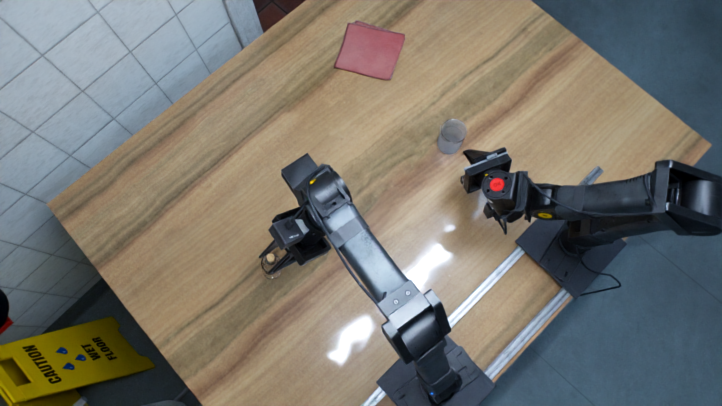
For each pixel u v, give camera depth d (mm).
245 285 1115
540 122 1218
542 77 1255
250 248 1139
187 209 1169
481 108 1232
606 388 1768
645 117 1218
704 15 2218
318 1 1334
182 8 1198
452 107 1235
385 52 1269
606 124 1214
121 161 1208
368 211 1160
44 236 1399
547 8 2242
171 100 1412
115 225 1161
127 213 1169
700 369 1780
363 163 1195
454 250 1129
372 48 1274
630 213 741
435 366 780
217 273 1124
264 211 1164
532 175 1179
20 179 1181
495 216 1040
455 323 1063
